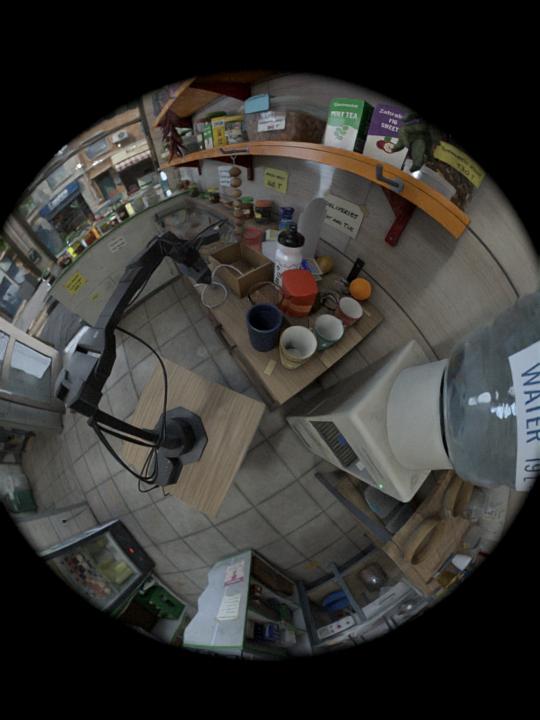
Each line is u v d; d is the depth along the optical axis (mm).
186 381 568
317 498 977
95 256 740
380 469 260
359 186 230
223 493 445
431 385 188
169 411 523
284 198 453
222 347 1364
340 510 926
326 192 316
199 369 1302
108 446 163
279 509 954
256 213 522
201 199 759
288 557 776
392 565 459
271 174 383
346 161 97
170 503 931
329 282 509
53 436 954
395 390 276
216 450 495
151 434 322
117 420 216
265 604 353
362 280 425
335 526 874
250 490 1008
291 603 351
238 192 270
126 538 641
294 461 1082
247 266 521
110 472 956
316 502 968
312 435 682
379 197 216
